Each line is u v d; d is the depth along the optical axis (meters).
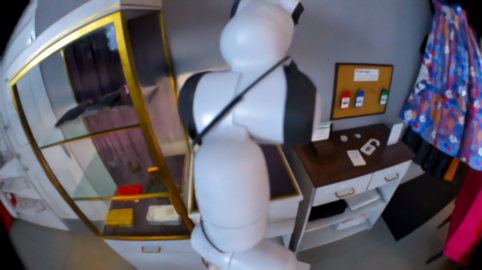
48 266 1.062
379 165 0.964
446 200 1.474
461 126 0.697
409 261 1.124
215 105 0.275
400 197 1.732
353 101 1.150
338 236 1.467
